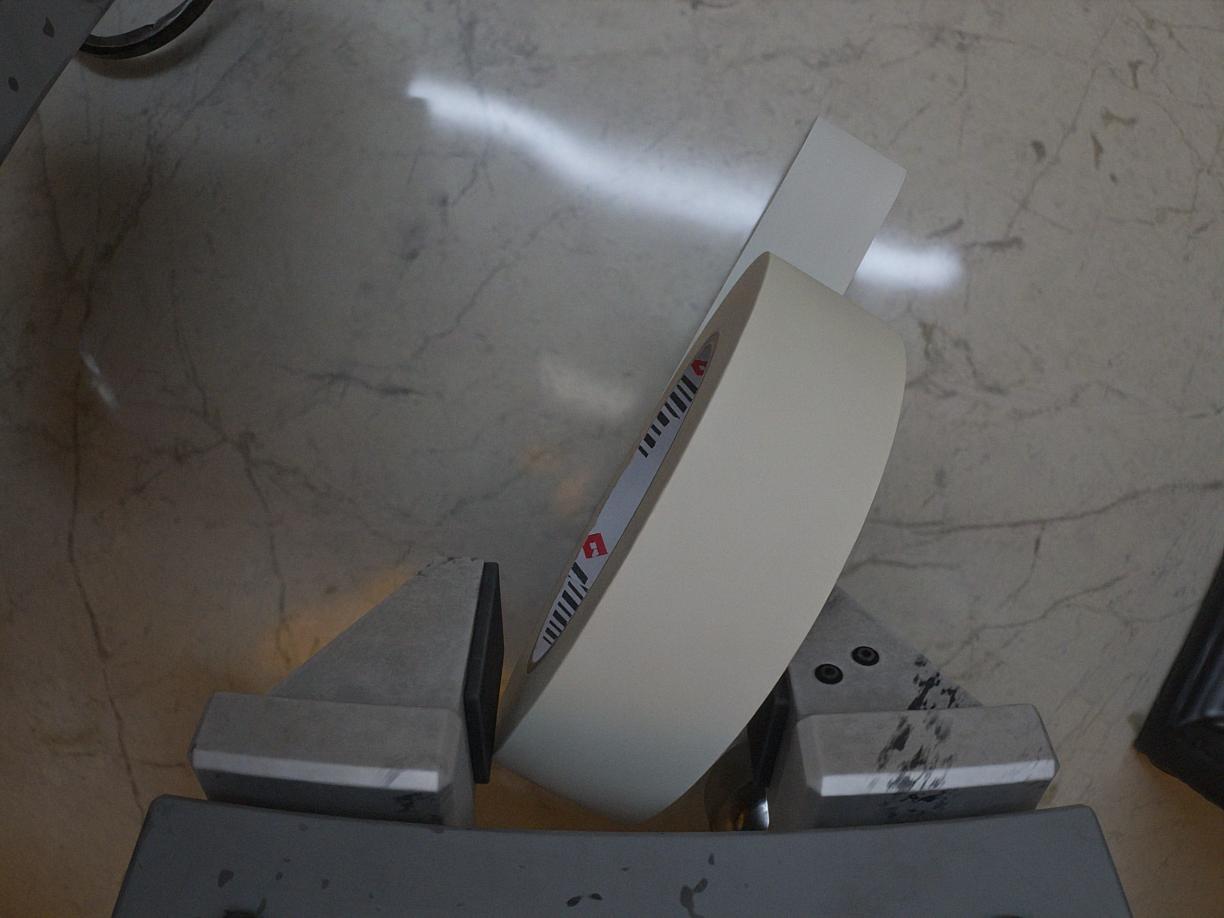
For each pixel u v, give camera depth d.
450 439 0.194
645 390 0.193
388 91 0.187
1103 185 0.189
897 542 0.196
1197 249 0.190
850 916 0.078
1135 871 0.205
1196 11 0.184
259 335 0.192
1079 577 0.197
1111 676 0.199
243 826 0.084
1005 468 0.195
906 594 0.197
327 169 0.188
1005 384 0.193
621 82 0.187
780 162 0.189
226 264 0.190
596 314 0.192
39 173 0.188
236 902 0.076
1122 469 0.195
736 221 0.190
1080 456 0.194
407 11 0.185
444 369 0.192
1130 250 0.190
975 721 0.099
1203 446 0.194
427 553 0.196
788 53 0.187
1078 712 0.200
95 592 0.197
